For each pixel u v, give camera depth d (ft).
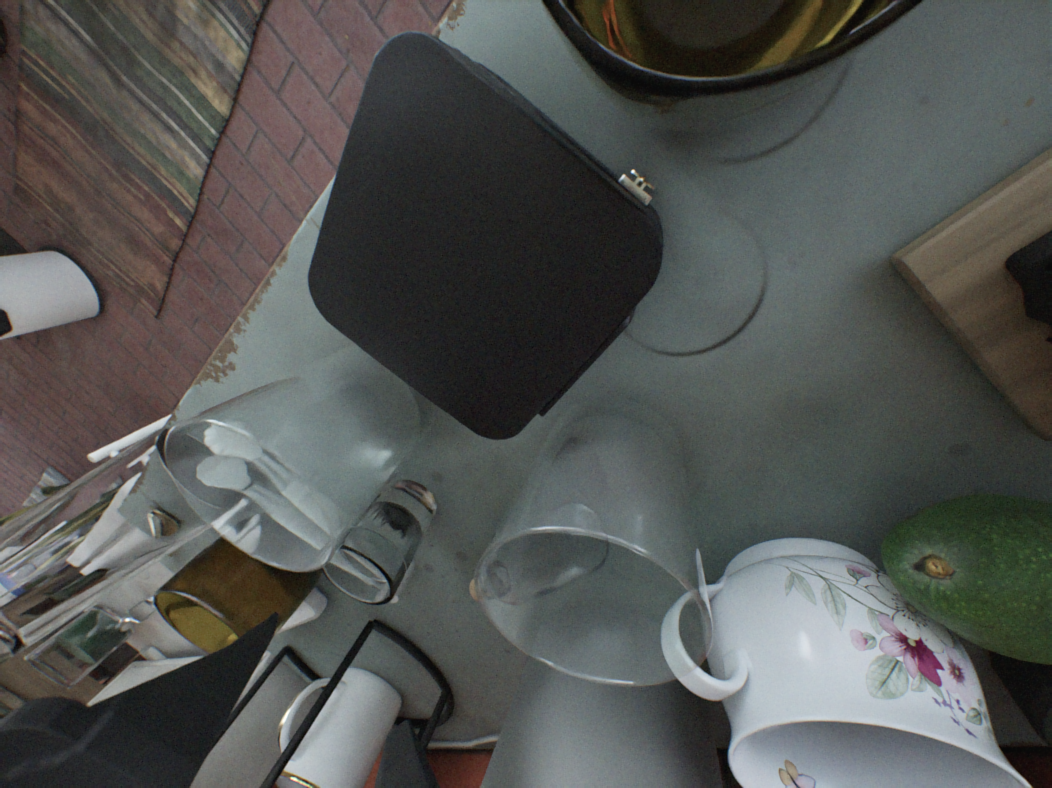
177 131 3.714
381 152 0.383
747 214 0.466
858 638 0.479
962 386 0.487
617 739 0.646
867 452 0.558
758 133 0.429
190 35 3.274
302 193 3.684
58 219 4.688
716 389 0.576
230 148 3.673
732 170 0.451
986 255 0.402
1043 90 0.360
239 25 3.122
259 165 3.672
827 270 0.470
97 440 7.038
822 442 0.569
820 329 0.502
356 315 0.484
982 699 0.466
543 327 0.420
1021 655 0.425
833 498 0.605
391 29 2.875
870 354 0.499
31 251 5.150
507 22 0.445
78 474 7.930
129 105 3.734
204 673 0.297
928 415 0.513
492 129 0.349
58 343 5.958
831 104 0.403
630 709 0.687
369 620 1.198
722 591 0.623
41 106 4.005
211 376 0.885
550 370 0.446
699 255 0.501
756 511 0.654
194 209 4.077
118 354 5.661
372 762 1.291
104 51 3.551
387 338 0.485
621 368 0.602
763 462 0.609
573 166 0.347
